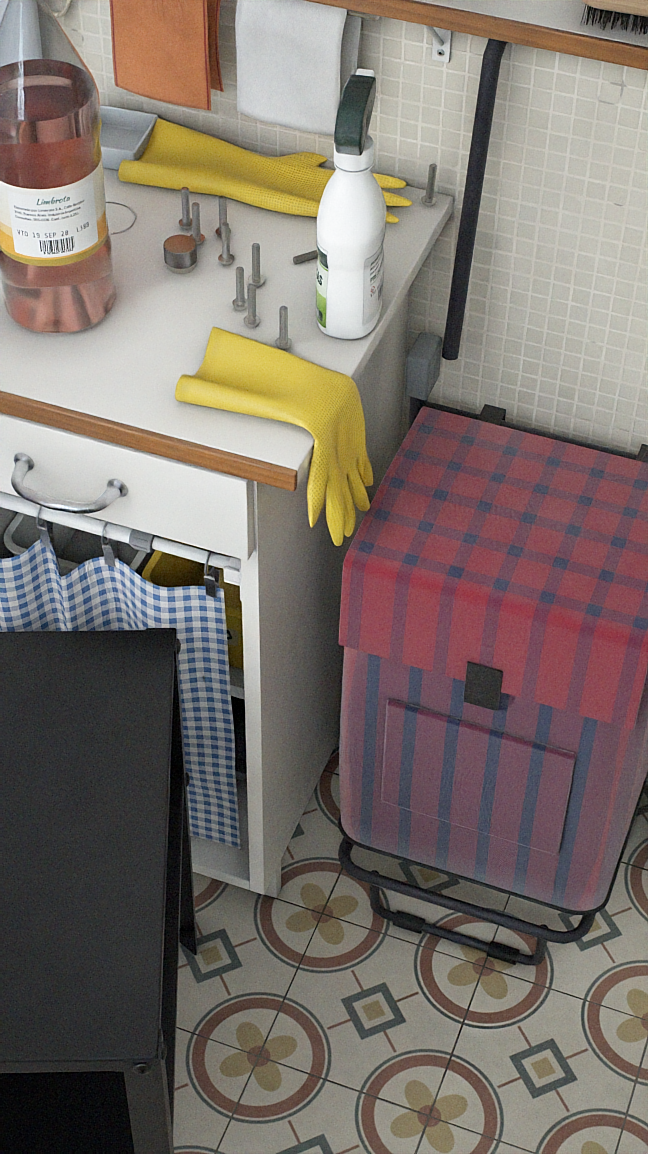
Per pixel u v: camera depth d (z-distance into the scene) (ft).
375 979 6.915
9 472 5.671
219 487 5.372
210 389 5.376
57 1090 5.421
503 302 6.442
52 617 6.324
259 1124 6.503
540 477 5.978
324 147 6.262
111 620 6.196
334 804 7.475
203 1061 6.670
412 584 5.691
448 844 6.630
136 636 5.745
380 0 5.232
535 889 6.634
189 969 6.934
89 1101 5.398
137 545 5.823
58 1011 4.829
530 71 5.778
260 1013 6.808
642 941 7.045
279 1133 6.480
